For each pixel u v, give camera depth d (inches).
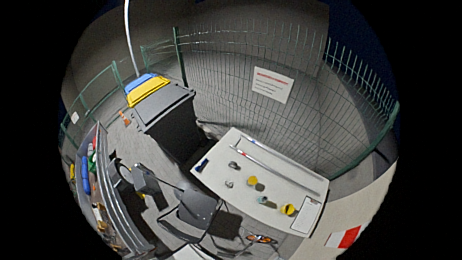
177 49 44.06
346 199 14.02
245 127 82.73
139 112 34.33
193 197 34.57
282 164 33.13
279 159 34.52
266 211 22.94
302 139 73.71
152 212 36.95
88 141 31.70
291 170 31.25
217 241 30.89
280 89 27.85
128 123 84.01
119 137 71.73
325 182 25.47
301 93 122.83
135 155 61.86
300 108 100.31
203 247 27.27
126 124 82.45
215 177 30.87
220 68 171.95
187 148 58.10
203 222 27.69
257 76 29.97
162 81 53.01
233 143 39.51
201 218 28.80
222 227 37.16
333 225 10.60
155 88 49.66
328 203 22.87
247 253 24.66
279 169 31.98
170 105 36.91
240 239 31.83
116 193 23.82
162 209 40.08
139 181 36.00
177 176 55.92
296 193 25.43
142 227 26.76
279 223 19.54
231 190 28.08
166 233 29.53
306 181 27.61
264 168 32.64
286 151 67.59
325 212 20.47
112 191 21.71
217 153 36.70
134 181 35.23
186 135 52.27
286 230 17.29
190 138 56.48
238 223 38.78
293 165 32.44
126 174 39.79
